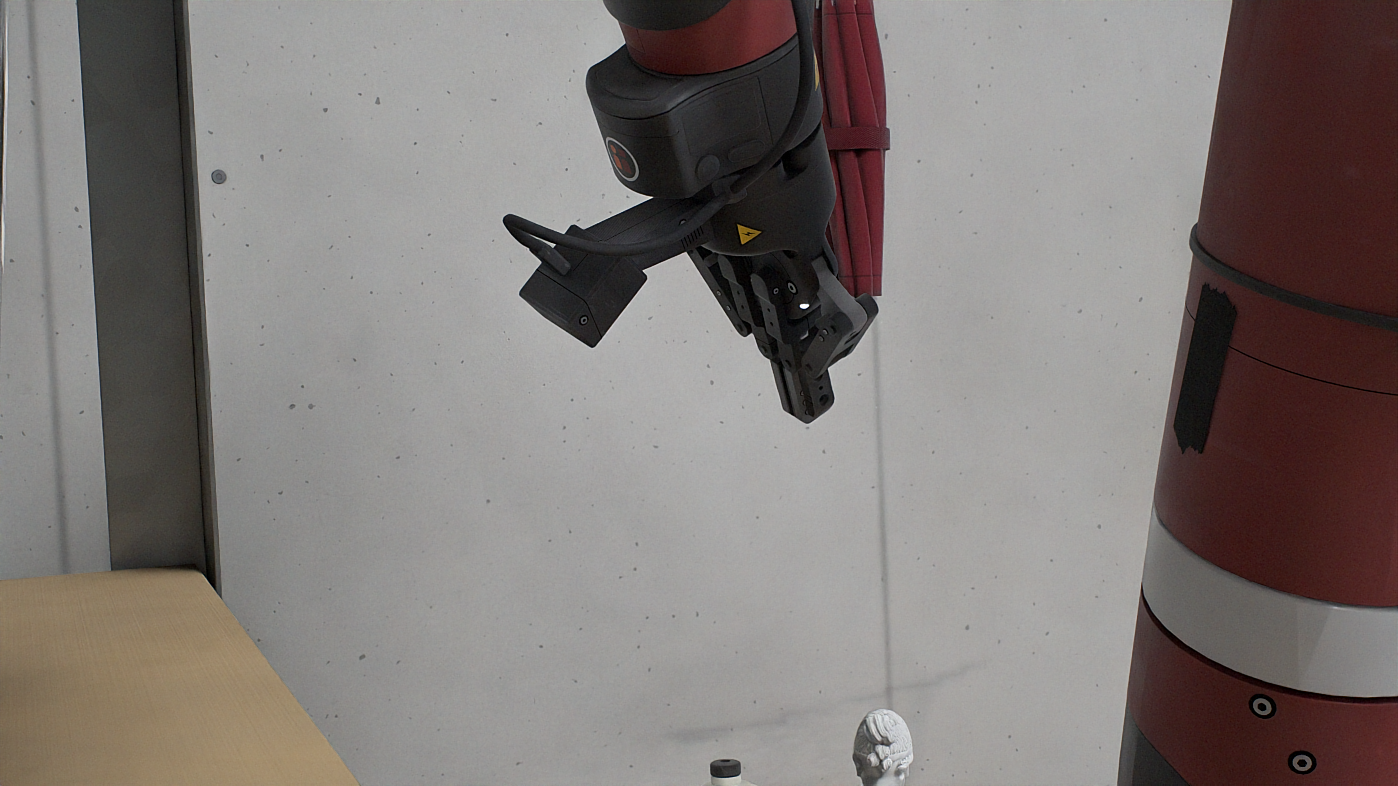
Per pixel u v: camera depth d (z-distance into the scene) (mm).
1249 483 565
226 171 1403
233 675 488
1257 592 573
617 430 1507
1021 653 1630
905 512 1590
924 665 1600
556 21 1480
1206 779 606
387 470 1449
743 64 861
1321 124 525
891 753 1025
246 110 1406
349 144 1431
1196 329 577
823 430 1563
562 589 1497
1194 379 578
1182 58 1661
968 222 1600
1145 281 1656
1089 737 1654
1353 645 568
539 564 1490
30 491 1367
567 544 1497
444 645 1468
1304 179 532
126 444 702
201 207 1398
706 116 869
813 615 1566
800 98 838
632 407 1510
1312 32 523
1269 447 557
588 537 1502
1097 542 1650
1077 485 1642
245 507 1416
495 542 1478
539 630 1492
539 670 1493
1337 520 554
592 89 880
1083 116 1631
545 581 1492
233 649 525
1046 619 1636
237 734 420
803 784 1568
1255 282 548
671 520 1524
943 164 1590
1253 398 557
